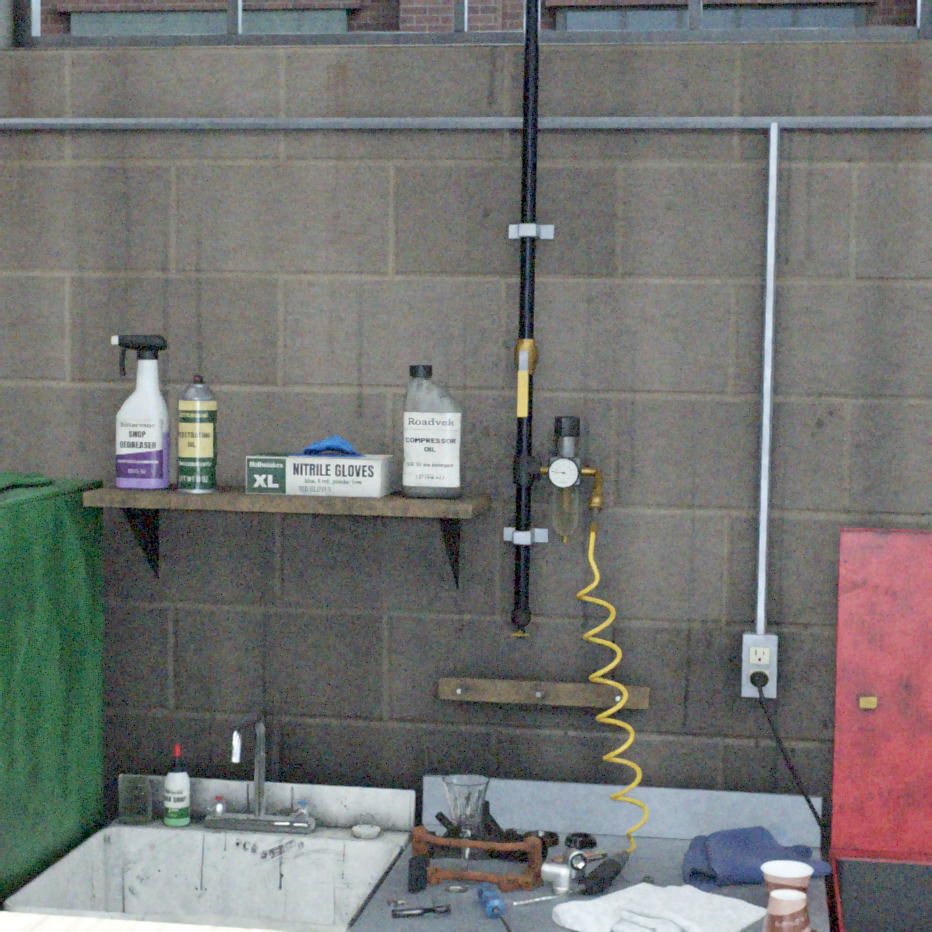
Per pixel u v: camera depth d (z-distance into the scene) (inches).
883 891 125.31
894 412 126.41
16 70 134.56
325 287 132.03
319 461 125.78
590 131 128.32
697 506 129.00
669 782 130.62
